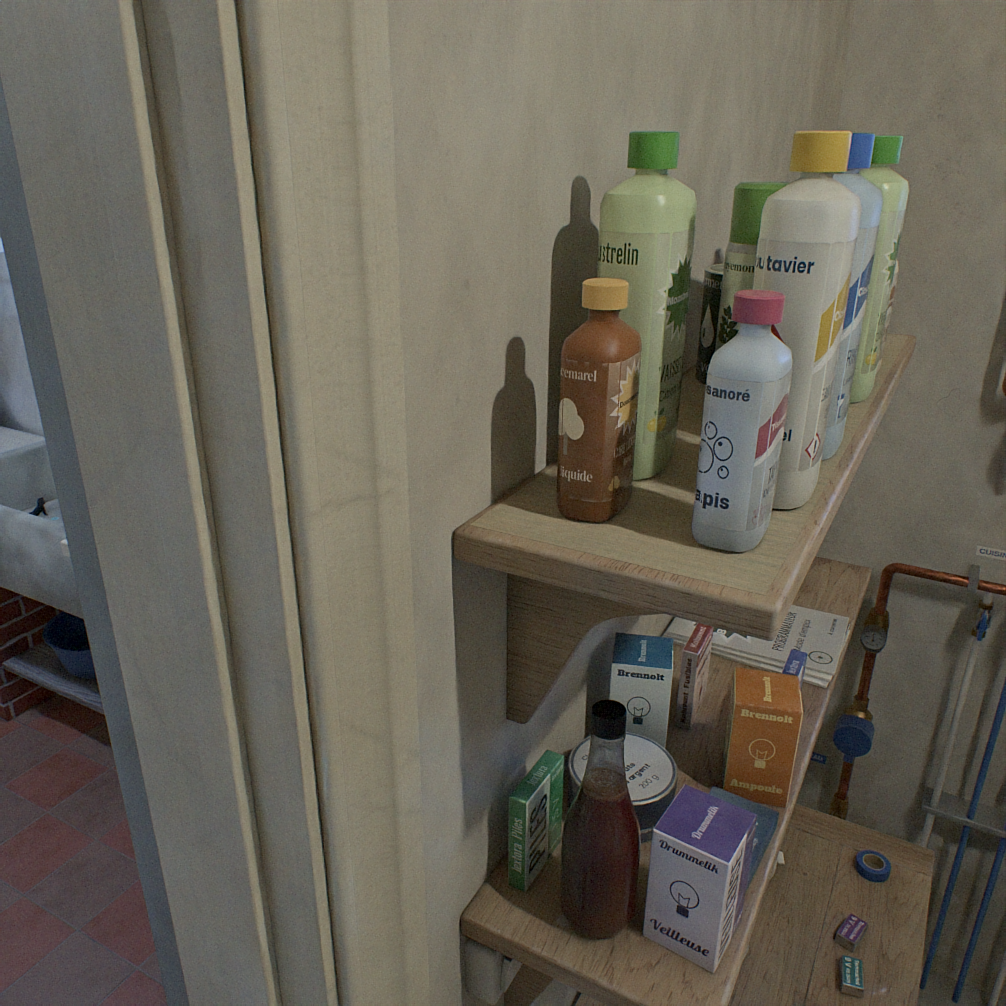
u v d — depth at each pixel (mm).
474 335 556
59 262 435
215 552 450
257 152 362
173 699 524
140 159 367
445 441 550
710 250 987
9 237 905
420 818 570
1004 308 1504
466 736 665
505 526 581
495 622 671
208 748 502
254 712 487
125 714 1126
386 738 523
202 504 435
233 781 501
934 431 1628
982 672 1739
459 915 721
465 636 629
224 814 518
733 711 809
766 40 1022
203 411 420
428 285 499
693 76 824
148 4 351
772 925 1187
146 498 468
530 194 585
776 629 488
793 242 537
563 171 622
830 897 1231
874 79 1482
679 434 767
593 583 536
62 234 427
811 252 534
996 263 1487
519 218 578
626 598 528
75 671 2726
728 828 656
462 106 494
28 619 2883
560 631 662
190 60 351
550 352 663
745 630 495
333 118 385
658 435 650
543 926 708
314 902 525
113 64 356
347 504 453
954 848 1902
